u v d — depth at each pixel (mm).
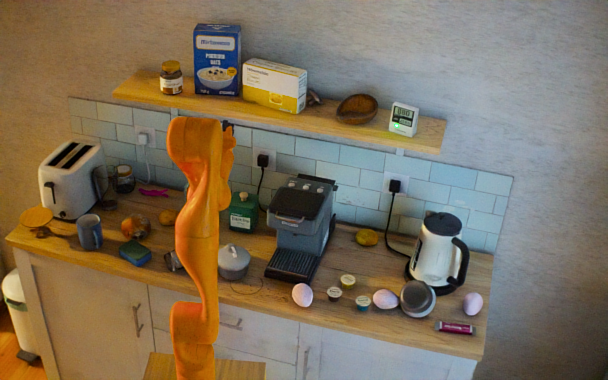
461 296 2123
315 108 2138
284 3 2069
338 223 2443
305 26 2090
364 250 2300
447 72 2034
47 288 2367
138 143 2505
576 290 2297
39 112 2581
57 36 2370
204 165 1526
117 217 2396
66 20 2324
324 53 2120
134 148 2523
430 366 2024
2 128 2686
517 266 2318
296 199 2060
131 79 2273
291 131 2302
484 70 1995
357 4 2004
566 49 1882
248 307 2078
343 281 2123
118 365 2479
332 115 2104
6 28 2417
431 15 1955
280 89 2079
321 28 2078
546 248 2247
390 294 2039
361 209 2374
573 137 2015
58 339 2513
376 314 2047
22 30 2400
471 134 2116
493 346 2536
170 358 1825
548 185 2125
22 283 2387
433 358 1993
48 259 2268
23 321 2822
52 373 2644
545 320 2403
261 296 2095
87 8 2274
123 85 2233
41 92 2526
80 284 2296
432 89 2077
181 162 1450
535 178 2127
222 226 2380
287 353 2157
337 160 2299
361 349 2056
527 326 2440
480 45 1958
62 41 2375
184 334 1506
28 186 2813
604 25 1808
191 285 2122
